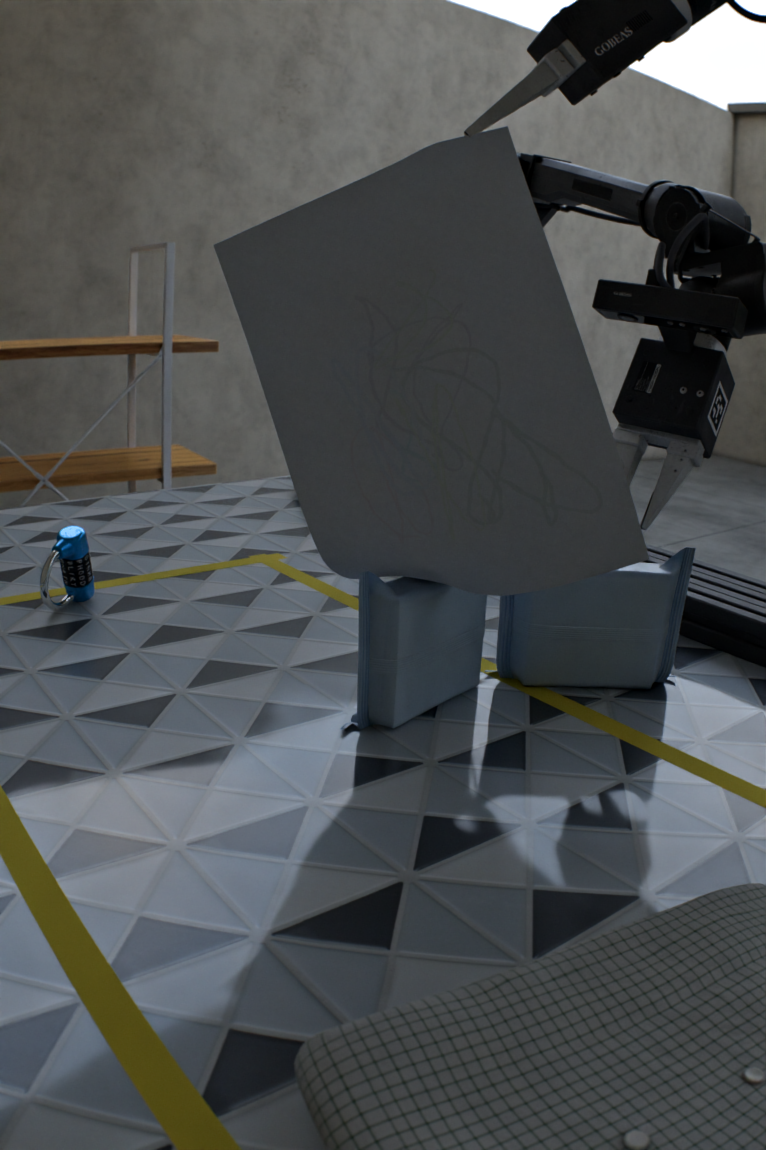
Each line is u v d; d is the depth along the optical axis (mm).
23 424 3403
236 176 3687
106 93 3207
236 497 1289
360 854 490
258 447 4147
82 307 3427
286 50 3640
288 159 3820
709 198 718
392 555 611
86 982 371
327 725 638
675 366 729
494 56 4378
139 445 3761
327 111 3868
